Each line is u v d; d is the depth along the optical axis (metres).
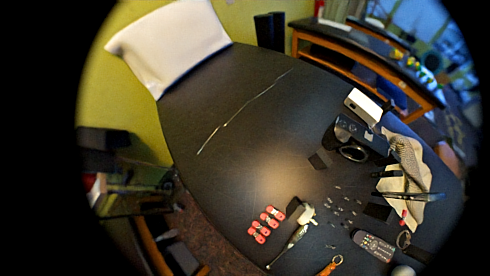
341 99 0.365
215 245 0.616
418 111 0.623
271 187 0.248
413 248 0.099
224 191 0.241
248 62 0.489
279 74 0.430
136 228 0.304
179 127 0.334
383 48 0.690
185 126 0.334
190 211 0.751
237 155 0.286
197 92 0.413
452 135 0.927
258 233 0.192
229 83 0.420
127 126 0.385
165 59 0.353
